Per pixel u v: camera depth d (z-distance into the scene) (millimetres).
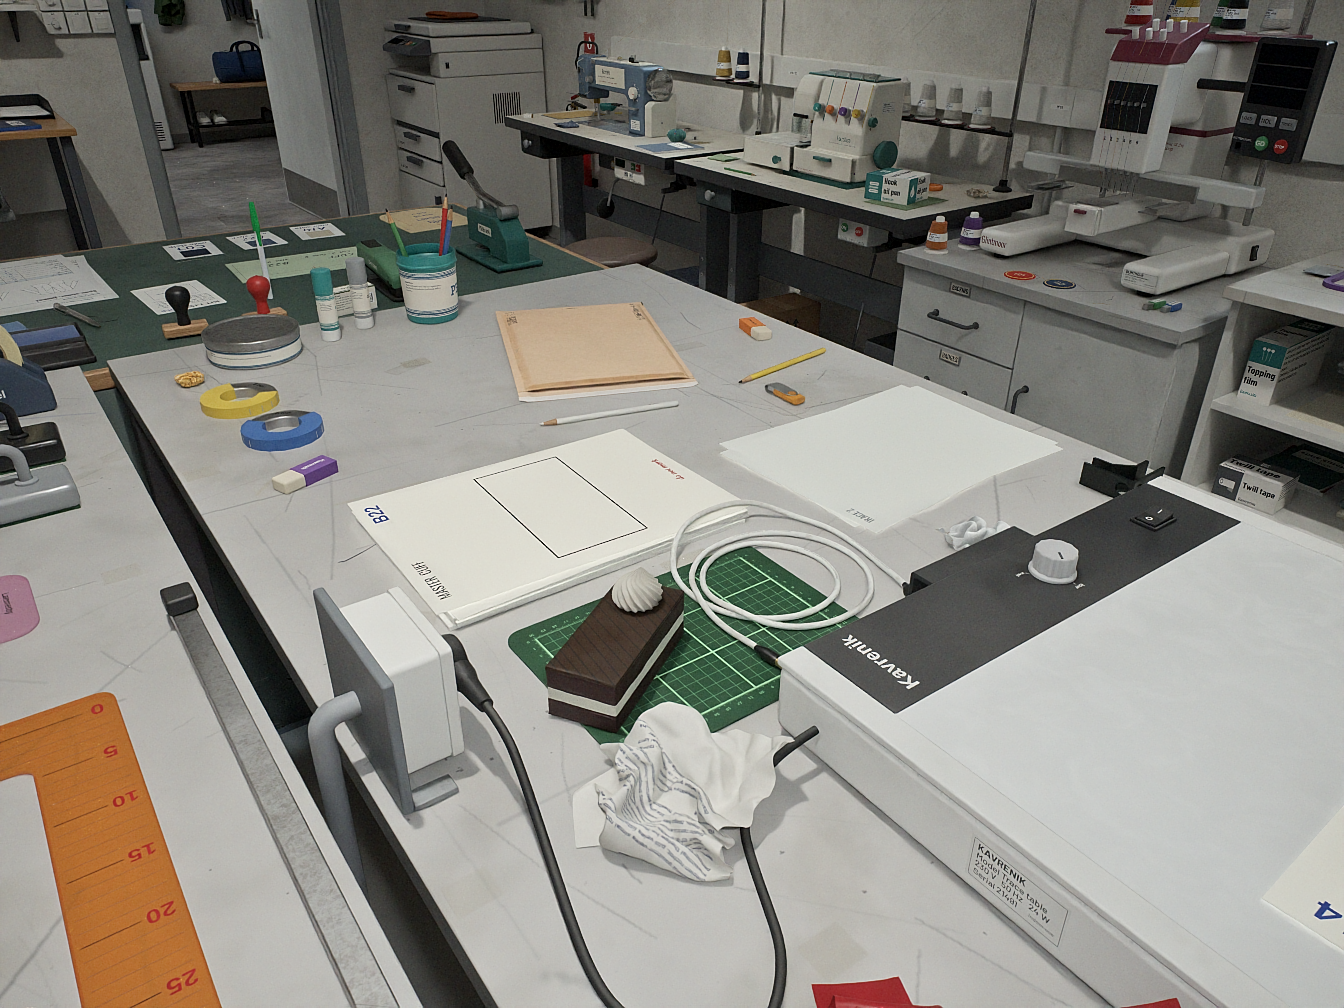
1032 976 506
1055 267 2457
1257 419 2041
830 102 3033
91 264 1709
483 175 5094
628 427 1089
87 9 4390
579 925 530
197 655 713
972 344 2504
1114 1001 479
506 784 619
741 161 3378
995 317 2424
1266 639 655
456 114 4888
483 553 830
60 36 4395
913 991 498
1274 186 2463
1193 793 534
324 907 525
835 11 3430
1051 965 511
